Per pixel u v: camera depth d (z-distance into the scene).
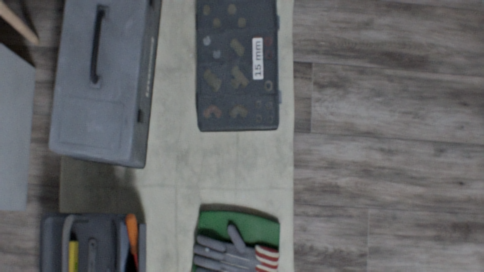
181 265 1.598
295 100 1.644
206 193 1.618
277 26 1.610
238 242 1.543
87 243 1.594
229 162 1.626
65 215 1.412
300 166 1.625
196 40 1.661
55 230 1.512
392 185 1.619
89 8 1.444
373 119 1.638
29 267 1.599
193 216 1.612
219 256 1.538
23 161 1.584
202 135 1.634
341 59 1.655
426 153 1.628
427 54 1.656
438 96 1.644
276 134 1.632
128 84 1.425
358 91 1.646
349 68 1.653
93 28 1.439
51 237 1.478
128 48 1.434
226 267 1.537
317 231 1.608
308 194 1.618
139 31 1.438
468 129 1.635
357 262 1.599
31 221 1.611
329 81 1.649
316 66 1.653
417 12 1.669
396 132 1.634
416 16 1.668
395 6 1.671
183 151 1.629
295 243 1.605
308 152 1.629
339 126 1.636
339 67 1.653
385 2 1.672
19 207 1.564
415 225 1.608
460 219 1.609
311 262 1.599
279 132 1.633
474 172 1.622
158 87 1.647
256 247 1.550
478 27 1.665
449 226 1.608
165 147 1.631
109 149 1.409
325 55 1.656
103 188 1.620
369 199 1.616
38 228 1.609
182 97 1.644
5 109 1.445
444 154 1.628
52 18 1.670
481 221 1.608
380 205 1.614
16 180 1.536
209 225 1.576
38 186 1.621
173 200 1.616
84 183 1.621
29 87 1.607
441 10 1.670
